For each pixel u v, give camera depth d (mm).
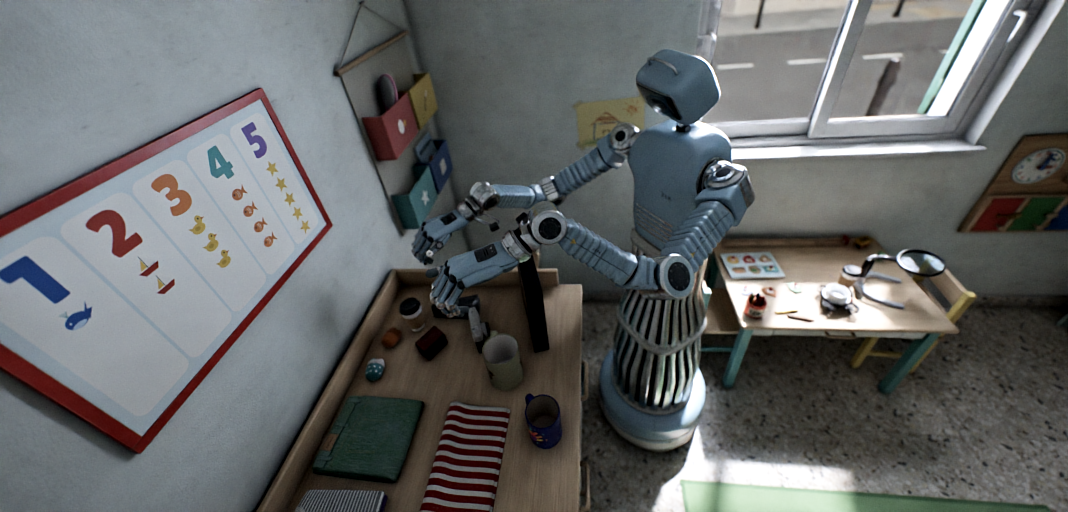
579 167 1269
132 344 607
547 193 1304
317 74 1042
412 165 1575
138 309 615
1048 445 1609
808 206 1905
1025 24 1429
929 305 1609
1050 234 1866
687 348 1450
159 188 647
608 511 1575
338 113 1127
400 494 880
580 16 1502
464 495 857
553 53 1594
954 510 1469
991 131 1607
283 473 869
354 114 1204
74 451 545
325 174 1069
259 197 843
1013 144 1630
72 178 547
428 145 1692
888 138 1730
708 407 1865
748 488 1587
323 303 1054
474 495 855
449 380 1096
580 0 1469
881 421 1742
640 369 1524
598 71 1619
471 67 1661
